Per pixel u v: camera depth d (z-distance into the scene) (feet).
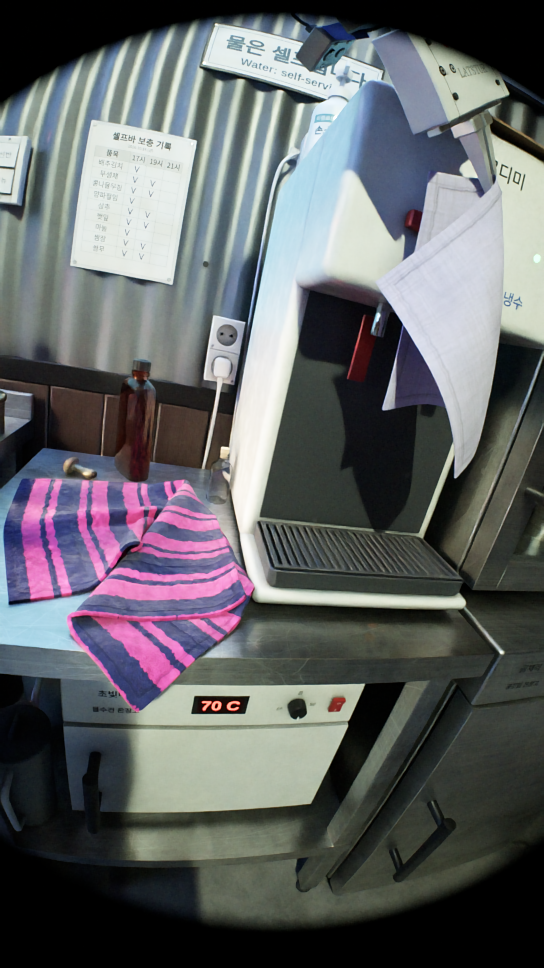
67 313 2.380
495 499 1.783
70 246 2.258
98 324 2.467
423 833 2.132
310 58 0.983
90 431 2.657
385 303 1.362
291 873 2.590
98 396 2.584
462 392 1.085
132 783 1.916
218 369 2.445
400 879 1.973
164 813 2.152
